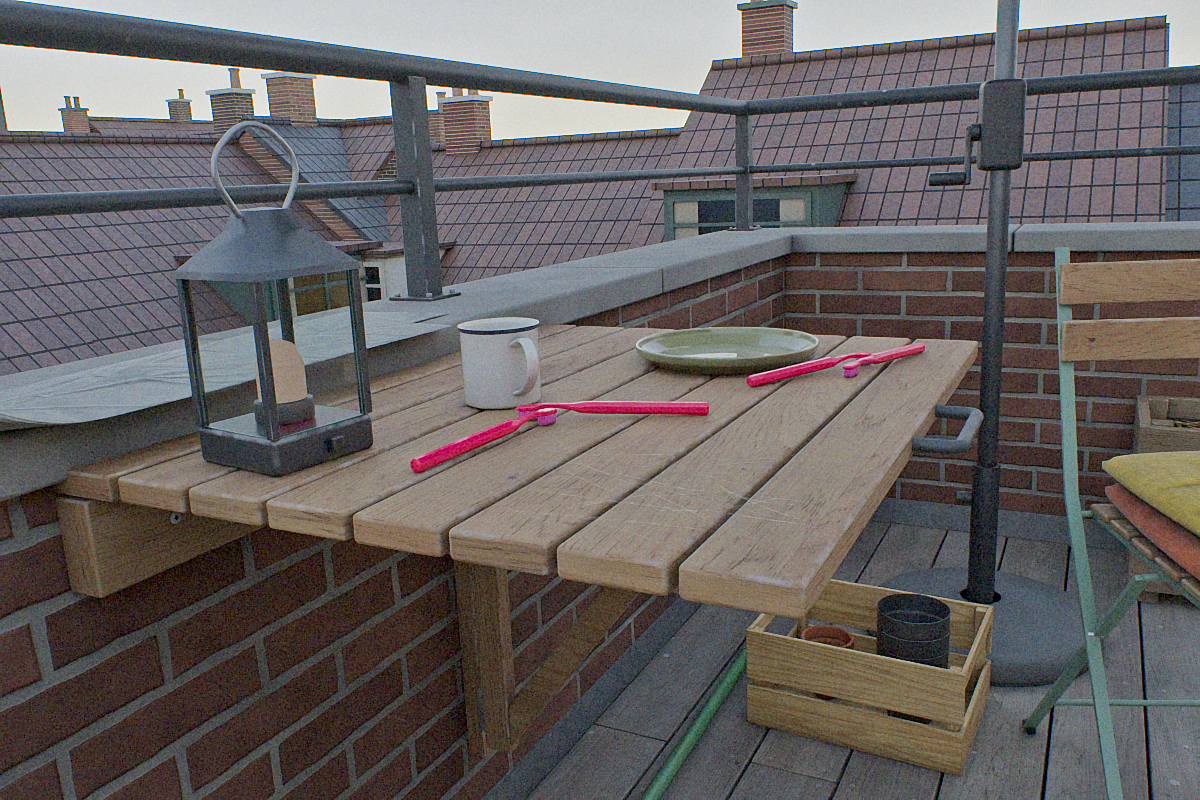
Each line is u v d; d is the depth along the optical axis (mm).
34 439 764
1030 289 2360
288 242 751
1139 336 1393
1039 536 2476
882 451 748
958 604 1748
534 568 596
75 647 834
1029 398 2415
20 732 795
